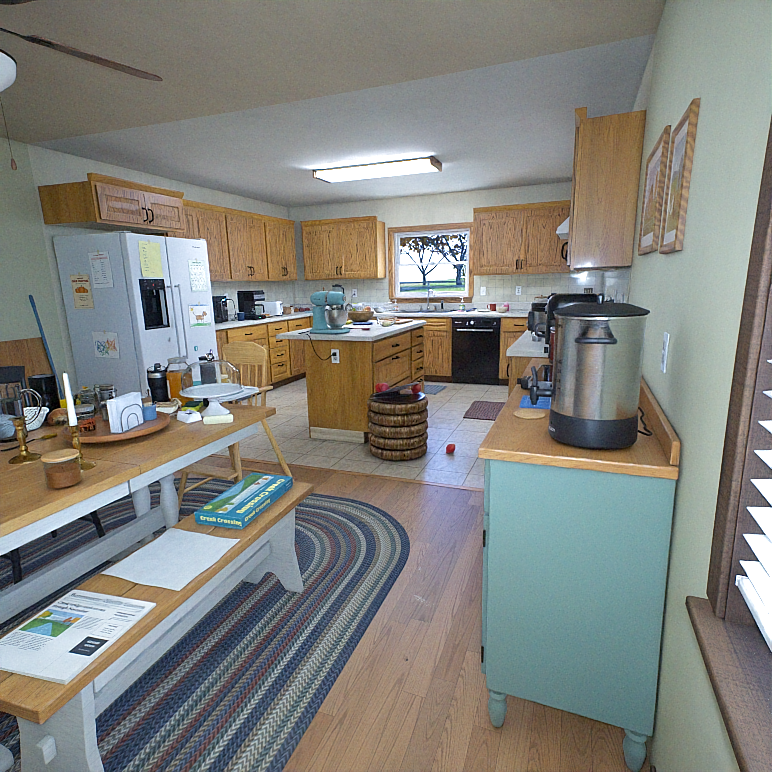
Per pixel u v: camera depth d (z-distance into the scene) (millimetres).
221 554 1660
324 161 4675
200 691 1690
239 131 3717
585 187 2683
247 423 2190
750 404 732
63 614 1381
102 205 3952
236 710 1613
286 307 7550
